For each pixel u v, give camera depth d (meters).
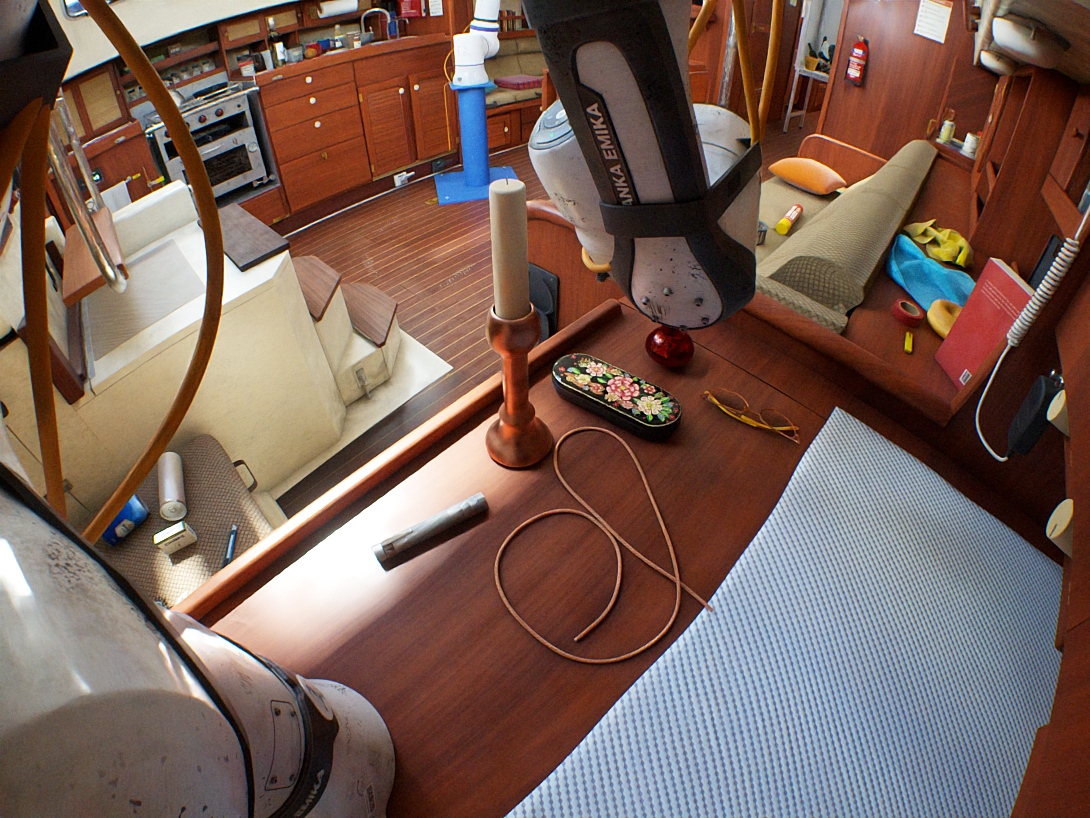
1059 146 0.565
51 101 0.062
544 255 0.907
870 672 0.354
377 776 0.297
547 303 0.976
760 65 3.611
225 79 2.056
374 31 2.544
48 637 0.053
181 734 0.064
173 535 0.782
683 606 0.417
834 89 2.626
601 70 0.186
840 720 0.330
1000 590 0.386
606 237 0.402
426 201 2.672
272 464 1.310
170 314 0.952
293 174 2.290
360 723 0.312
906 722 0.316
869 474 0.505
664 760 0.325
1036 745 0.122
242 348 1.058
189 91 1.945
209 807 0.061
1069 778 0.088
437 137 2.829
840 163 1.940
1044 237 0.724
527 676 0.379
